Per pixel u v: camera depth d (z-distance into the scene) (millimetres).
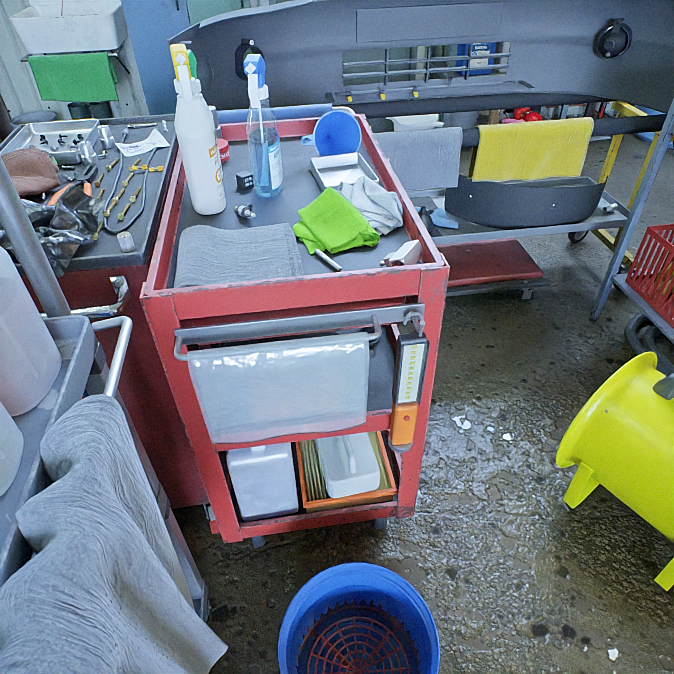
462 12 1741
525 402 1686
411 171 1663
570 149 1699
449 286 2026
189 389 842
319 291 755
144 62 2626
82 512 414
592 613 1193
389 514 1204
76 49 2620
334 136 1202
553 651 1136
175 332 754
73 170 1086
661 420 1140
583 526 1355
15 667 335
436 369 1810
